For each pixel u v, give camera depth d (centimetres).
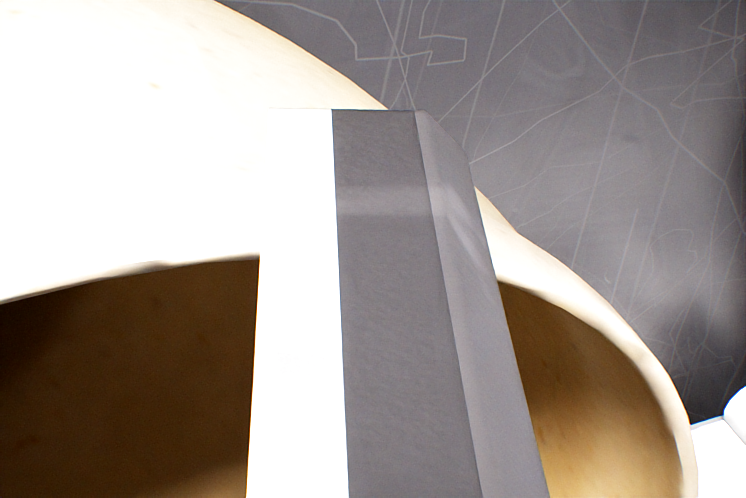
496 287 8.3
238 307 27.9
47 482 29.5
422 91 32.1
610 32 33.3
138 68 17.8
